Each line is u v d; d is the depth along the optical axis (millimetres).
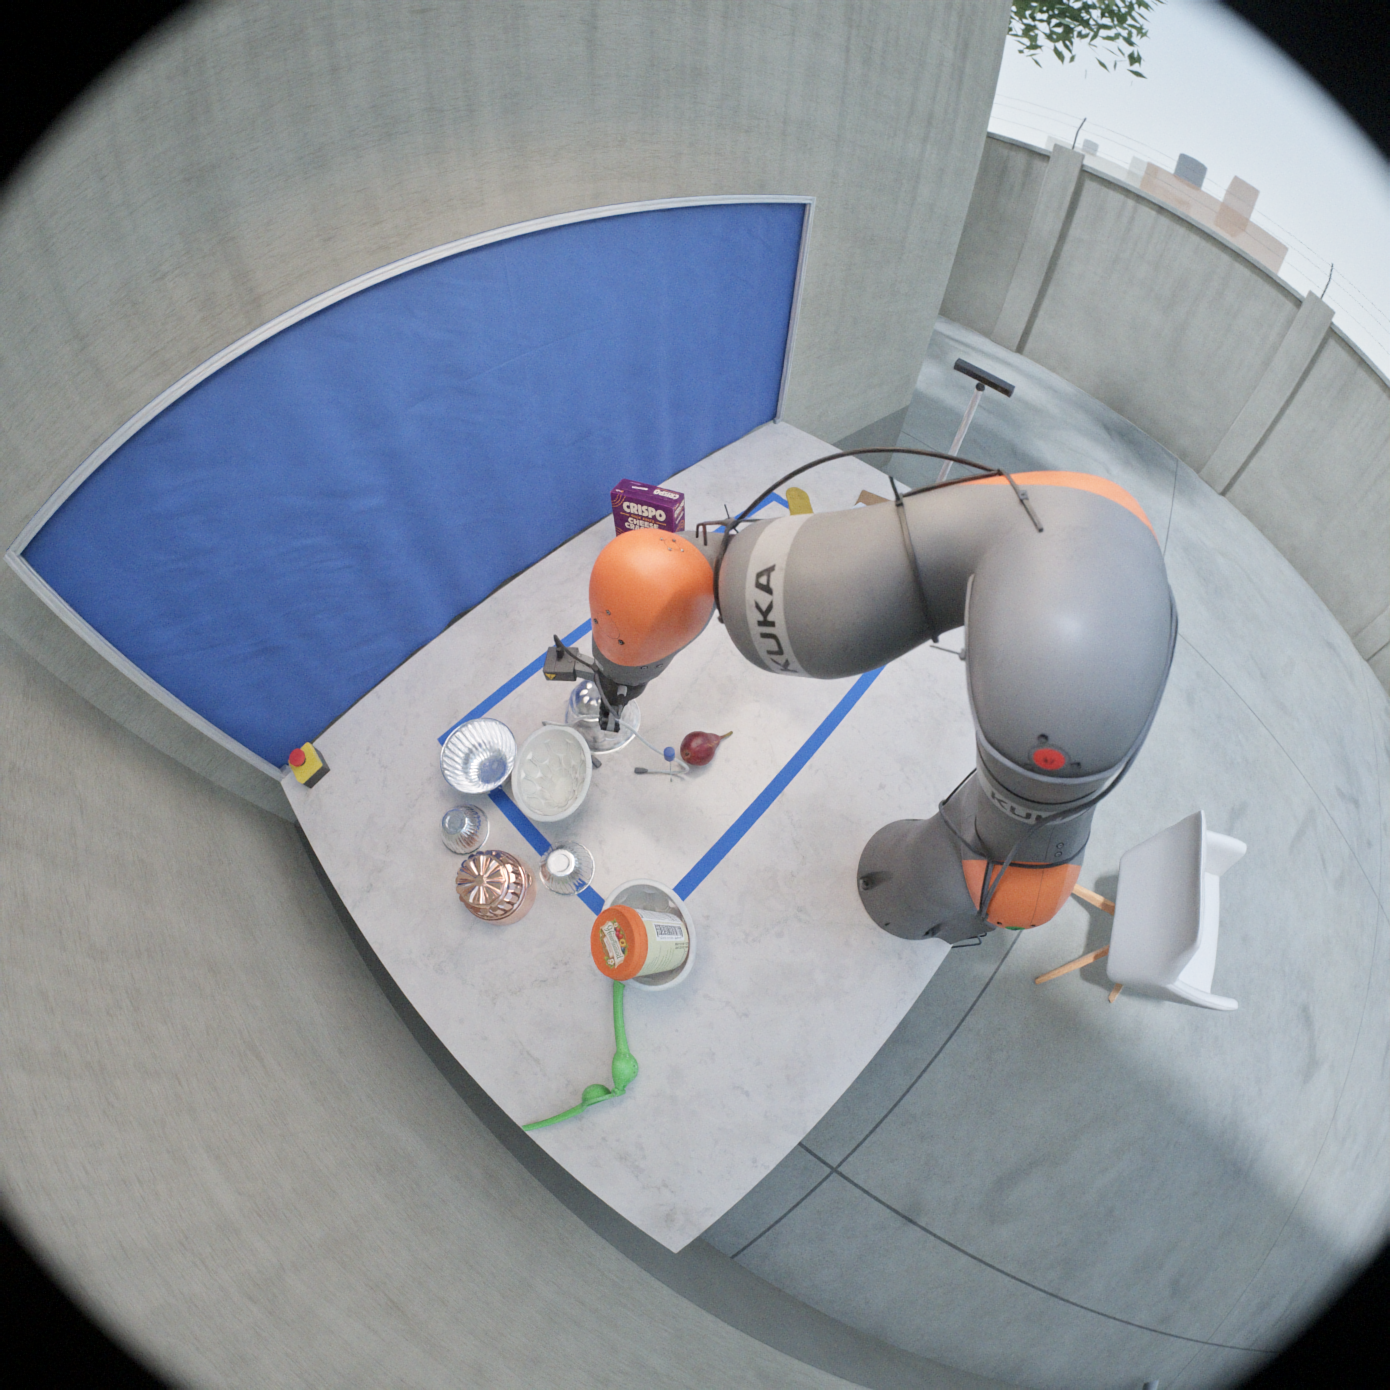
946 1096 1286
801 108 720
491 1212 612
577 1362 320
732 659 1111
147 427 352
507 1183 743
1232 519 3371
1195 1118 1037
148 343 325
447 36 240
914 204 1263
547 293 741
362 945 1130
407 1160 583
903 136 940
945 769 996
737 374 1315
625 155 655
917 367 2282
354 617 897
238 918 704
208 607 603
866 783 978
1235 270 1850
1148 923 1028
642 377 1077
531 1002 753
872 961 807
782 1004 770
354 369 582
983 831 471
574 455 1104
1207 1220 678
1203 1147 938
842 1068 711
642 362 1041
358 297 497
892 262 1479
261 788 1072
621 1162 618
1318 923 1384
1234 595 2692
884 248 1386
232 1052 441
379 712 1014
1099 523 215
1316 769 1912
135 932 403
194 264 301
